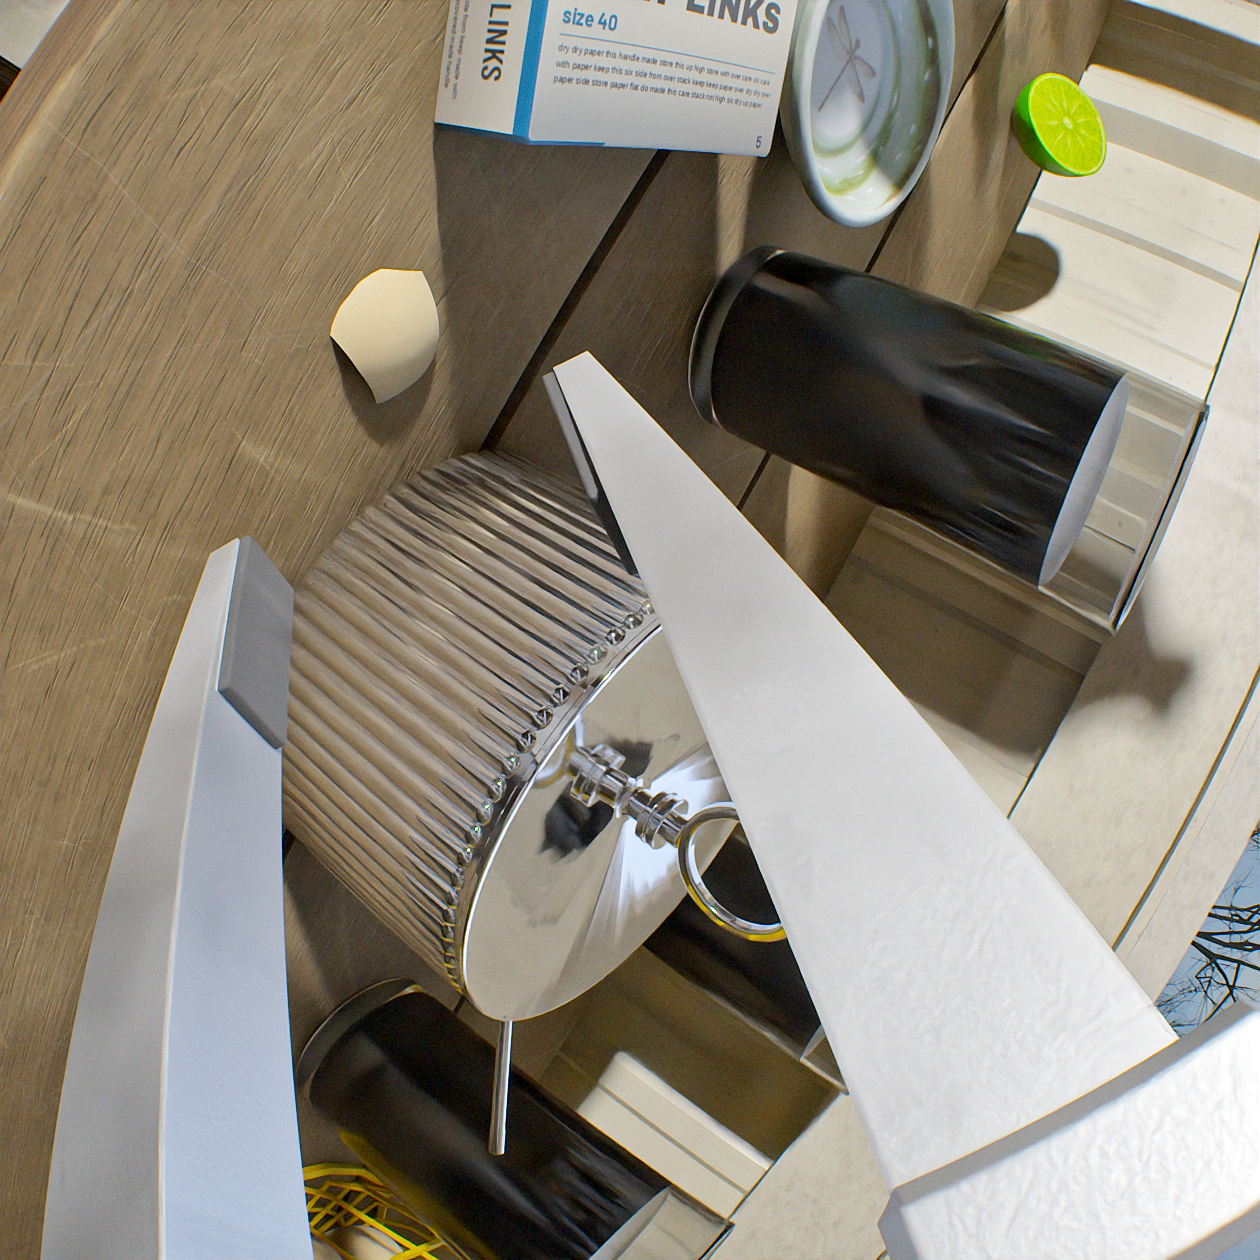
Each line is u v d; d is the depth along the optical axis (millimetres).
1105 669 383
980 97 335
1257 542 359
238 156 133
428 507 188
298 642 181
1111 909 362
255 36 122
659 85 164
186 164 126
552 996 207
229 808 96
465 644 166
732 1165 430
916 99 262
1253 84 398
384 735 166
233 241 141
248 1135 70
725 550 83
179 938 76
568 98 149
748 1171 426
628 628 163
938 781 58
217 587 120
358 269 164
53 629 146
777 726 67
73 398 131
